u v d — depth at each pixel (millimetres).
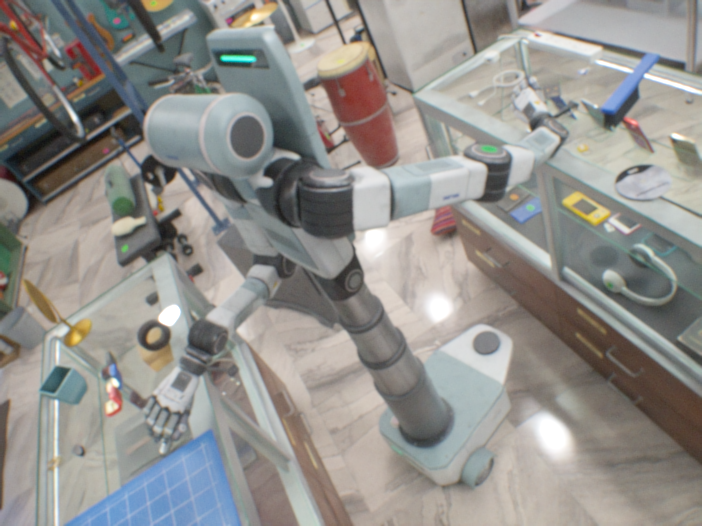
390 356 1348
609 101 1218
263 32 781
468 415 1655
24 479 2566
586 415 1712
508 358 1743
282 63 796
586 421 1698
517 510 1594
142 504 1013
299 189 835
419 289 2415
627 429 1623
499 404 1678
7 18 4638
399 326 2310
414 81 3604
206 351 1119
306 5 5310
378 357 1338
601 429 1659
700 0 2756
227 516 923
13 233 4549
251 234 1257
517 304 2139
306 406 2207
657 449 1543
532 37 1636
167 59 5485
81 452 1168
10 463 2696
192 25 5411
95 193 4903
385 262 2631
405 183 855
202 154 780
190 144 791
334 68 2701
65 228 4617
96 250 4040
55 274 4051
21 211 5242
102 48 3325
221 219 3578
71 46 4596
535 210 1835
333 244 1005
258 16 3182
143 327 1288
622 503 1481
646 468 1519
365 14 3589
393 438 1704
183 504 977
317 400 2206
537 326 2029
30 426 2849
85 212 4678
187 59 3471
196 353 1113
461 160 947
